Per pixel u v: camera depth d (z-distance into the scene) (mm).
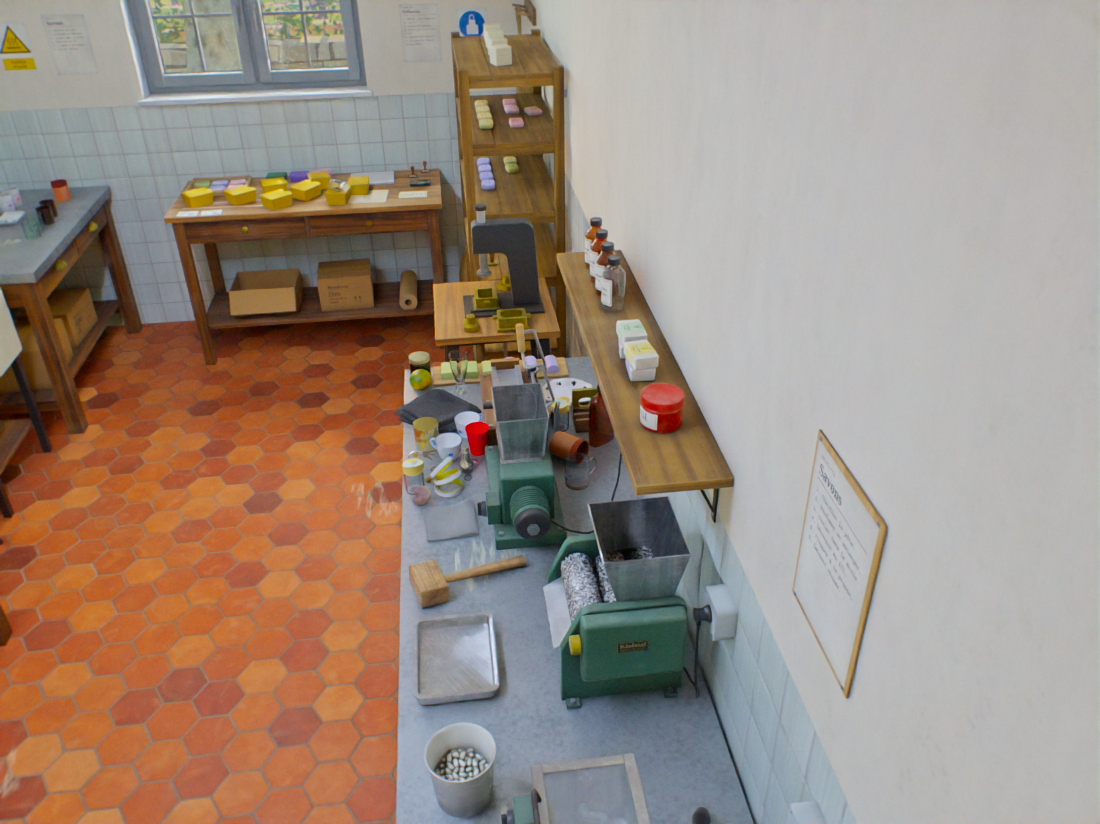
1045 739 876
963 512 990
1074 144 771
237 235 4861
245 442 4560
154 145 5144
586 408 3093
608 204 2989
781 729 1658
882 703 1229
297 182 5203
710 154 1815
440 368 3408
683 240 2076
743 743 1913
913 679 1135
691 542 2226
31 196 5044
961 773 1037
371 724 3104
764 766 1780
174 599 3622
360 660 3346
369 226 4931
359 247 5613
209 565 3791
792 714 1593
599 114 3023
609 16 2724
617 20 2613
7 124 4985
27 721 3126
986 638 965
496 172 4420
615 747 2001
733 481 1823
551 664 2203
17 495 4207
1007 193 868
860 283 1196
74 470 4369
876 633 1231
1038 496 858
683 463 1861
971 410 959
